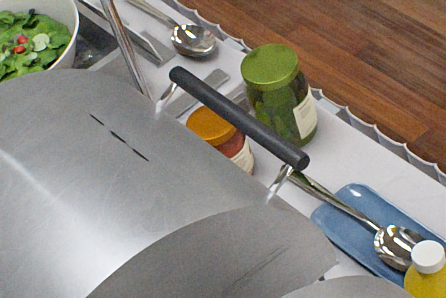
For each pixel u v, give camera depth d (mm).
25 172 1212
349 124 1851
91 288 1096
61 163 1213
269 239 1228
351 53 2953
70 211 1162
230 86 1901
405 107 2791
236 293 1239
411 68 2871
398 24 2983
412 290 1382
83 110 1290
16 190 1199
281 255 1256
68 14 1898
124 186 1179
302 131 1746
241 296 1248
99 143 1237
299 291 1062
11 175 1214
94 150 1227
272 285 1273
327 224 1664
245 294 1250
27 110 1285
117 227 1136
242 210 1175
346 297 1067
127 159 1217
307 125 1747
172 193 1173
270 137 1303
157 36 2023
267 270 1254
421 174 1692
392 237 1614
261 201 1204
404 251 1601
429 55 2886
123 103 1332
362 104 2829
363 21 3020
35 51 1893
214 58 1954
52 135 1248
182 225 1132
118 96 1348
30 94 1309
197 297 1200
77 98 1312
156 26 2041
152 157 1226
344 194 1690
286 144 1291
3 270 1152
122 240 1123
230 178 1233
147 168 1206
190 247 1153
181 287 1176
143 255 1115
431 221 1633
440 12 2977
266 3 3152
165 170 1208
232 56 1947
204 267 1183
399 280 1574
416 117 2762
